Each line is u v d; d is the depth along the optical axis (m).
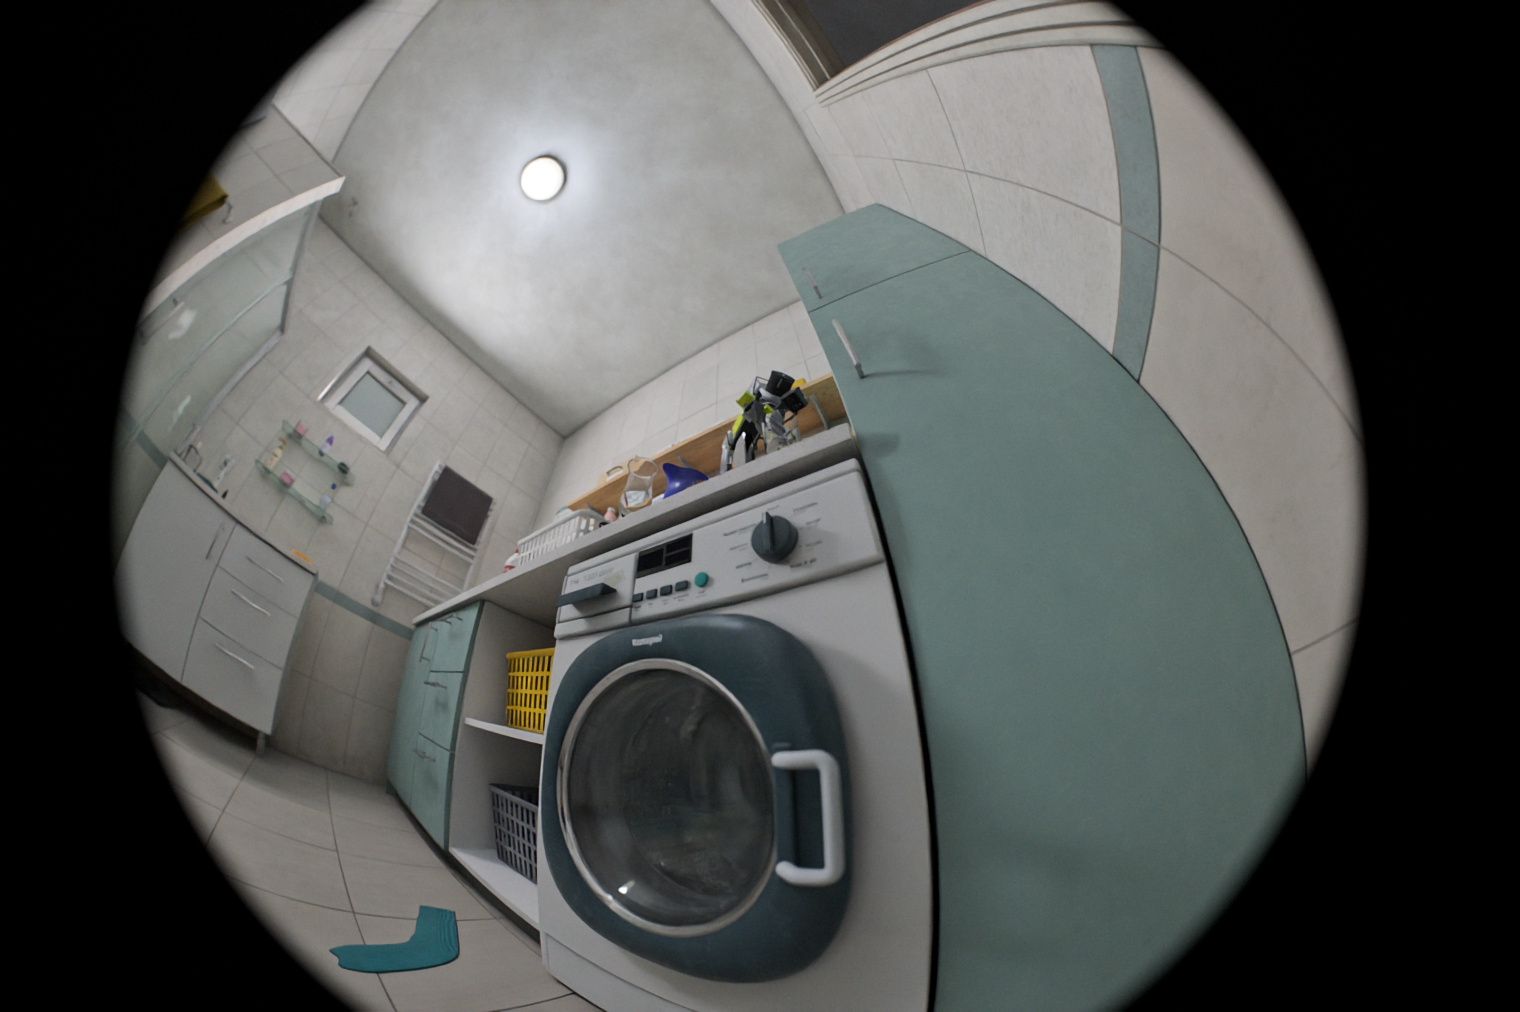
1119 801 0.134
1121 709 0.178
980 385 0.434
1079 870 0.119
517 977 0.194
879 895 0.200
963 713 0.269
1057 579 0.275
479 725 0.691
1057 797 0.175
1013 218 0.387
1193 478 0.202
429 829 0.551
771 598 0.442
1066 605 0.258
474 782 0.673
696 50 0.816
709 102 1.071
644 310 2.073
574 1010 0.158
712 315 2.130
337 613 1.042
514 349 2.180
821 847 0.224
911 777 0.257
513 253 1.626
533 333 2.105
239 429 0.624
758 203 1.554
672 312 2.099
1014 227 0.401
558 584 0.843
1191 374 0.180
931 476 0.414
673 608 0.503
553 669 0.587
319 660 0.874
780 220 1.634
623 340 2.236
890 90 0.404
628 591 0.571
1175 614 0.176
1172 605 0.182
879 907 0.191
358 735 0.907
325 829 0.301
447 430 1.922
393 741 0.946
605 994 0.192
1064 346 0.376
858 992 0.132
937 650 0.315
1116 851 0.107
